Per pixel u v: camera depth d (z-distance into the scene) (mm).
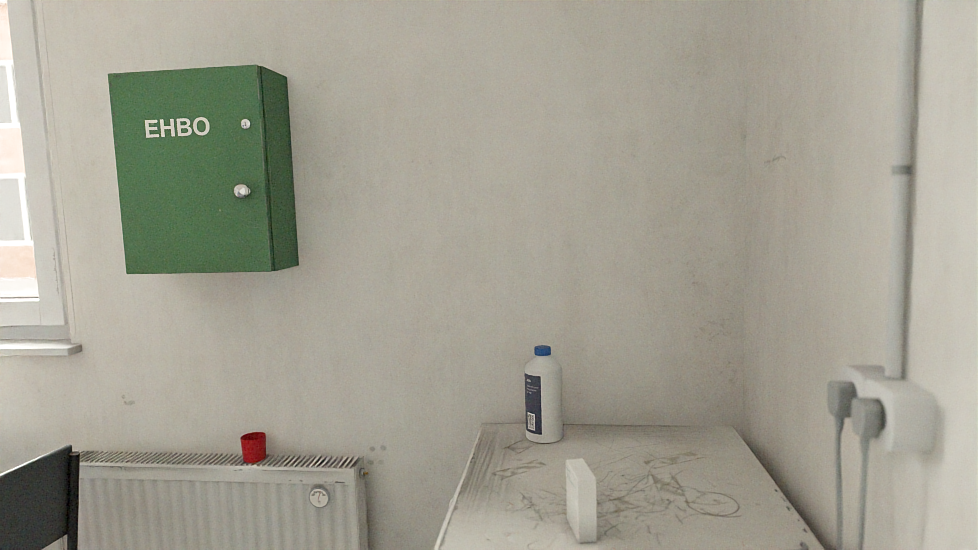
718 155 1429
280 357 1613
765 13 1269
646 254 1472
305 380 1612
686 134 1432
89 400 1694
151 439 1684
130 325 1654
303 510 1544
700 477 1155
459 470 1588
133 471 1588
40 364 1700
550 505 1066
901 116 732
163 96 1414
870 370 802
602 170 1463
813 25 1027
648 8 1412
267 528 1564
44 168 1669
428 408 1580
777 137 1210
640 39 1421
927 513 723
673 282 1472
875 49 825
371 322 1573
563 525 999
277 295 1595
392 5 1480
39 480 1426
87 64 1588
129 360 1666
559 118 1462
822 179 1002
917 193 732
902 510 777
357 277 1564
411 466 1602
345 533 1540
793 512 1018
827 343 993
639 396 1512
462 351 1553
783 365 1198
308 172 1549
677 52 1415
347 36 1501
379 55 1496
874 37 827
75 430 1709
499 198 1500
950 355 674
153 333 1649
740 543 932
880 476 831
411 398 1582
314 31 1509
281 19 1515
